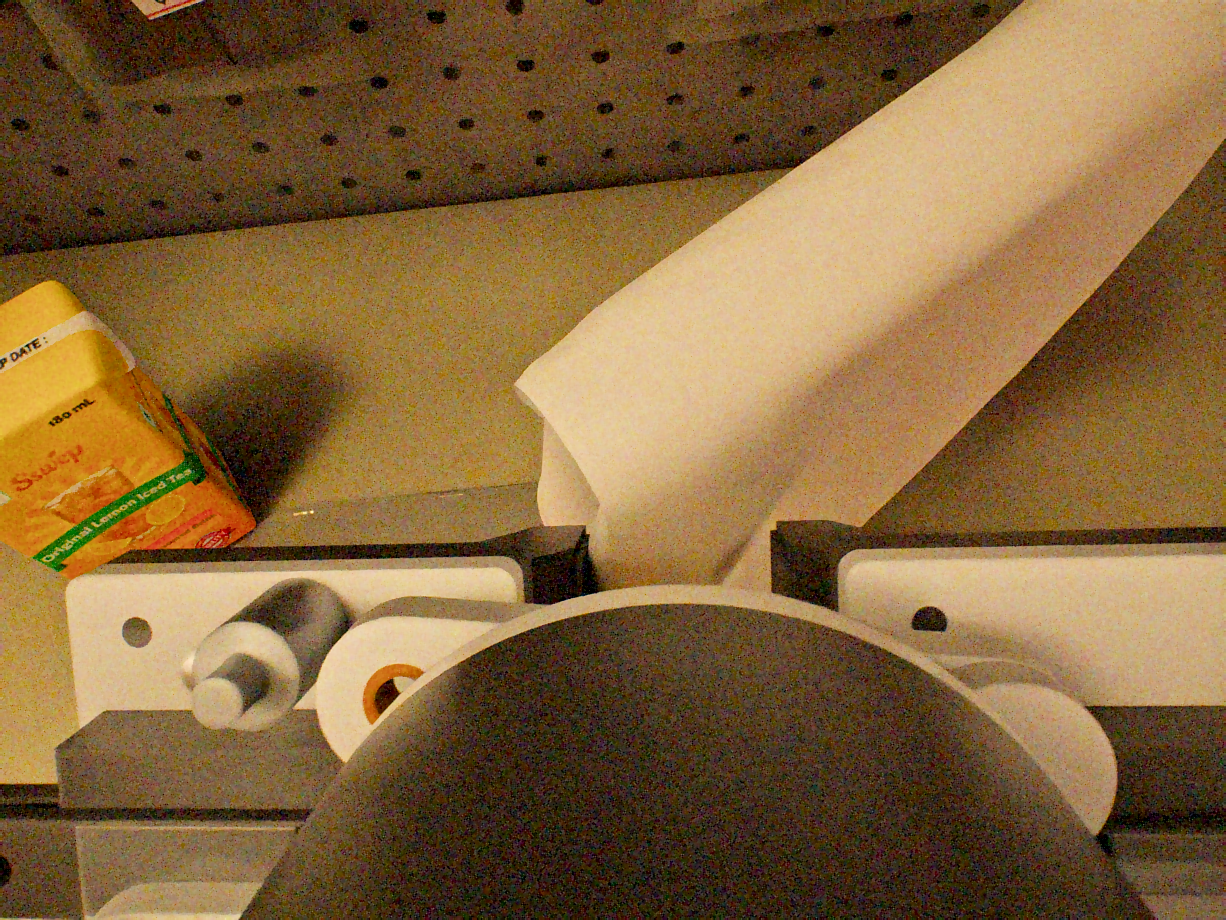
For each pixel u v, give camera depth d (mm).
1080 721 67
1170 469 336
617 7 329
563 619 64
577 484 164
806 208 107
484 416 365
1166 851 77
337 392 375
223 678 77
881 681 56
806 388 109
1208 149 138
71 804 90
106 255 410
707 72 358
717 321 102
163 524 320
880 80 368
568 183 408
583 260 390
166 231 417
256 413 374
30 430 260
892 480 227
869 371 126
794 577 144
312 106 359
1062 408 348
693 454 104
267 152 379
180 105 354
